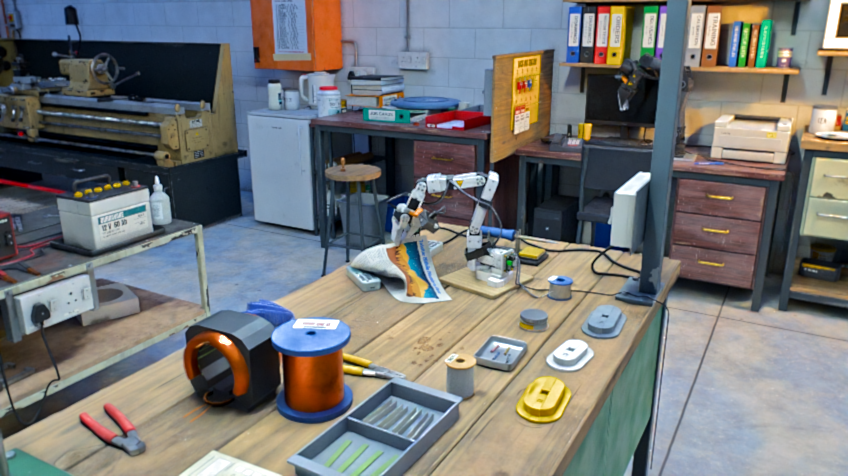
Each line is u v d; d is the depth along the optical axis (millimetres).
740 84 3959
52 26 6819
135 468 970
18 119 5325
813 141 3315
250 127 4872
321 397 1084
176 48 5341
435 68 4883
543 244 1930
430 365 1263
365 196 4720
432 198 4058
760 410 2694
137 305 2725
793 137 3898
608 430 1398
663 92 1431
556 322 1435
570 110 4486
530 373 1229
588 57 4054
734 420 2627
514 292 1600
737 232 3520
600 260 1803
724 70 3709
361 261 1642
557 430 1059
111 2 6321
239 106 5885
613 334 1369
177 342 3260
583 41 4044
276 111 4838
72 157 5153
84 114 5125
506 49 4590
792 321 3485
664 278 1678
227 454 1001
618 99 4183
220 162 5062
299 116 4634
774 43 3823
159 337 2582
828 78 3737
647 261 1541
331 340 1075
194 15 5866
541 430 1059
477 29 4654
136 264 4293
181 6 5912
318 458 987
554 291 1544
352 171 3932
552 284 1548
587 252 1864
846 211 3327
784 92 3857
